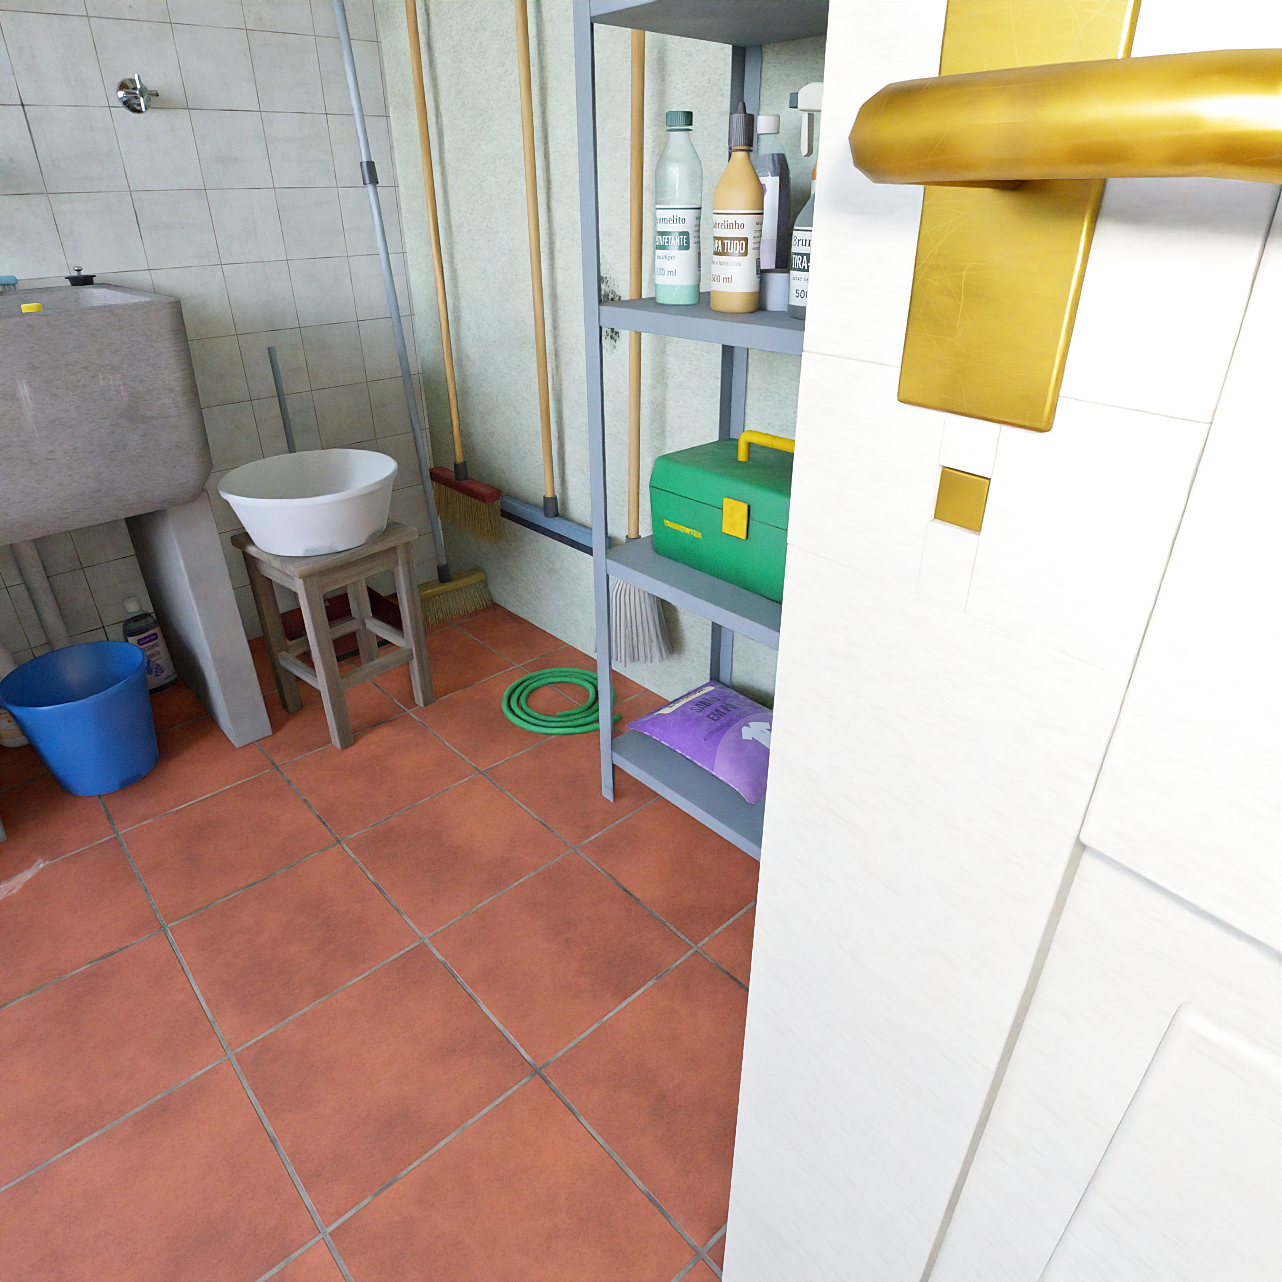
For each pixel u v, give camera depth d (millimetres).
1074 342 176
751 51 1171
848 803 280
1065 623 198
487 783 1606
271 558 1543
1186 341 159
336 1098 1037
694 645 1732
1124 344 168
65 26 1464
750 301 1026
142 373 1288
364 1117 1016
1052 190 166
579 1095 1042
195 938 1267
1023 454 193
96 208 1598
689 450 1277
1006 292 181
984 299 185
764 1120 397
